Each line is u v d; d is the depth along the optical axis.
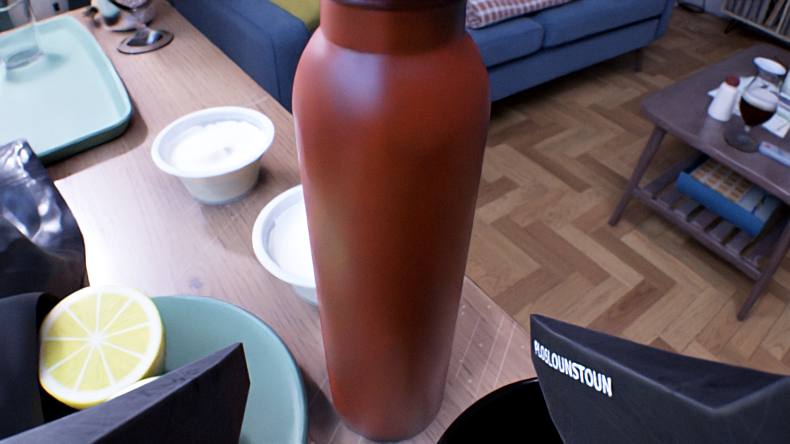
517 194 1.613
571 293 1.315
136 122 0.414
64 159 0.375
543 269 1.377
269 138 0.331
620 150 1.819
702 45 2.664
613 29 1.916
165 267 0.295
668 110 1.216
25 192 0.323
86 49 0.519
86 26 0.588
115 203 0.336
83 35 0.529
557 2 1.668
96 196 0.342
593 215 1.546
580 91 2.147
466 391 0.241
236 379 0.098
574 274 1.365
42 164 0.362
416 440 0.222
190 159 0.326
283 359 0.234
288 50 1.114
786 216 1.306
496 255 1.413
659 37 2.164
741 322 1.239
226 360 0.094
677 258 1.414
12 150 0.341
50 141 0.387
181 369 0.087
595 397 0.076
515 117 1.963
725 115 1.184
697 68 2.415
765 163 1.061
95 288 0.216
